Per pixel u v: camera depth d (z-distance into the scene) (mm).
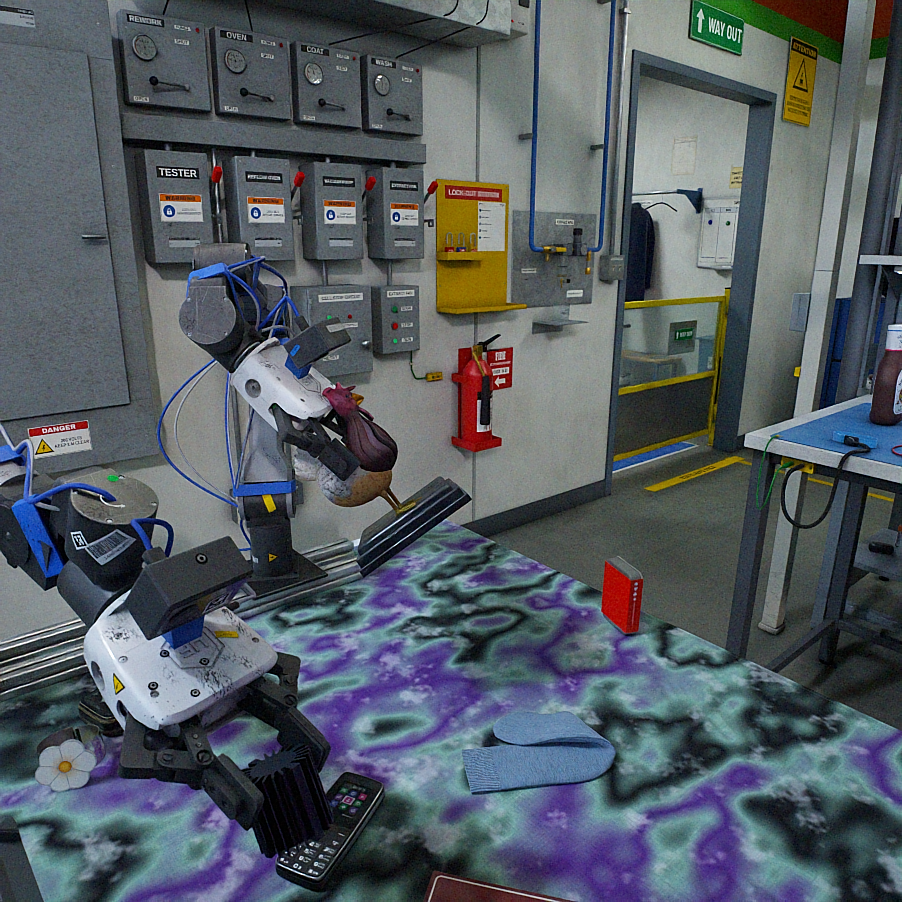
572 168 3006
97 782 700
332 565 1127
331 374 2329
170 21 1841
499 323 2945
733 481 3958
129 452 1953
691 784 703
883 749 747
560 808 673
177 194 1901
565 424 3377
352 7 2058
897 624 2156
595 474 3628
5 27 1540
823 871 597
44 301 1717
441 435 2883
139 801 677
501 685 867
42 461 1812
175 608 412
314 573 1086
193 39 1889
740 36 3546
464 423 2842
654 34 3142
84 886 581
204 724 453
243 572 452
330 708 822
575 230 2998
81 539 461
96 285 1786
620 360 3519
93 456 1893
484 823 656
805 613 2518
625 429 4003
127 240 1820
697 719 802
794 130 4125
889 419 1603
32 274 1686
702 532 3247
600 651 941
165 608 409
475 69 2566
